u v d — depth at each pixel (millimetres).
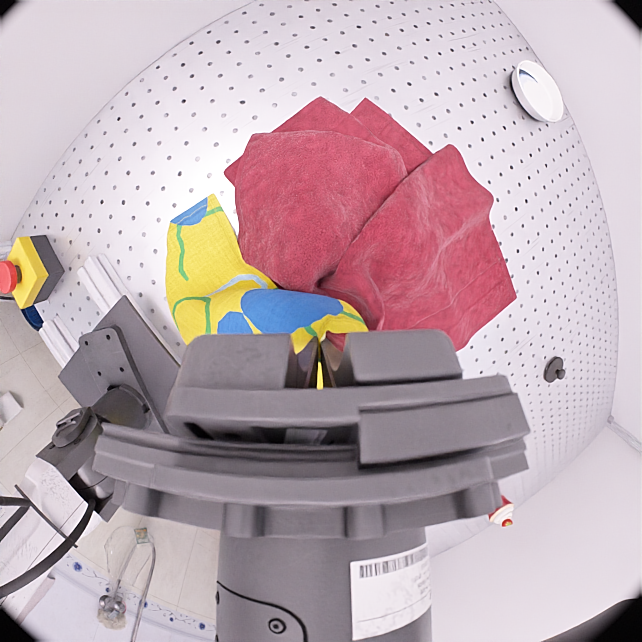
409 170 252
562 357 344
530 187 264
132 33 134
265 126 235
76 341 284
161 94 211
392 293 270
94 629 250
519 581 304
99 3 75
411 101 232
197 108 222
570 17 96
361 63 217
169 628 458
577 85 177
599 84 141
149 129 225
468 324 304
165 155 234
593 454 420
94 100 182
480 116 237
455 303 293
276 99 227
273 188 221
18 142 135
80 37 95
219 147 238
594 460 406
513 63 208
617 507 258
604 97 148
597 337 343
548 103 220
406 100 232
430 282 266
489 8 176
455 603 352
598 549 220
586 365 359
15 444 499
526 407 365
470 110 235
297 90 225
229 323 205
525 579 298
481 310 302
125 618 355
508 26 185
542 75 198
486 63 212
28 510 80
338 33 203
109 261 261
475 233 273
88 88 160
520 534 412
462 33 198
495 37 196
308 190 210
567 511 365
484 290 294
